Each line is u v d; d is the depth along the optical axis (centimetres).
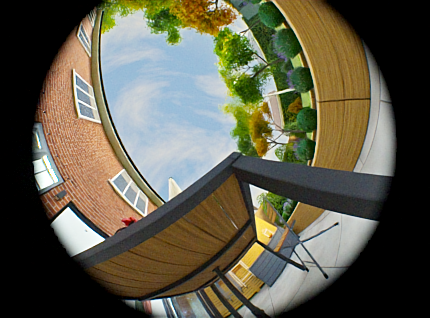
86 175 67.0
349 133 18.7
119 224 85.4
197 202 15.3
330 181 5.2
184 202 13.6
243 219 31.5
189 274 13.6
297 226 83.4
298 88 48.0
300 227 77.8
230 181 22.8
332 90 20.4
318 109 35.0
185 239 14.7
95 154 116.1
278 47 36.3
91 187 68.8
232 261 37.2
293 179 9.4
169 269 10.1
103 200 84.5
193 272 14.7
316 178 7.1
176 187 122.8
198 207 17.0
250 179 16.8
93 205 53.6
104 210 72.4
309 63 24.4
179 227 14.1
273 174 12.3
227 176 19.9
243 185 24.7
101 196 84.7
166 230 12.2
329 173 6.0
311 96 50.1
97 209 57.6
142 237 8.0
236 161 20.7
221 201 21.3
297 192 8.7
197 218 16.9
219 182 18.5
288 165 12.2
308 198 7.3
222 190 21.2
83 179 55.8
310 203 7.1
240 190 26.5
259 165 15.9
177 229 13.7
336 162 31.1
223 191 21.4
